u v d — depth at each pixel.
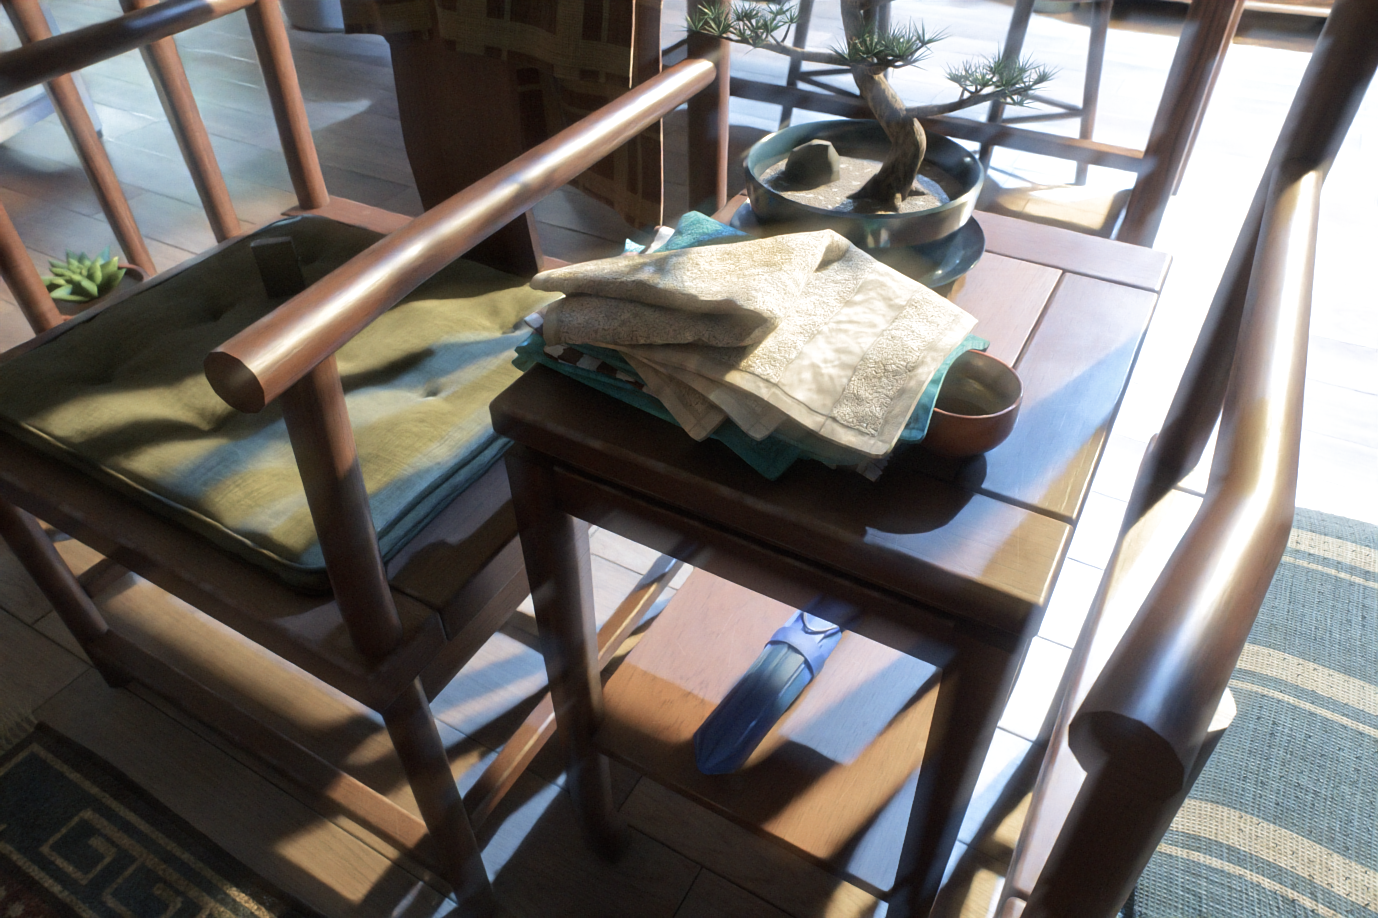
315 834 0.970
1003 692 0.493
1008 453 0.527
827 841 0.728
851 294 0.556
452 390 0.809
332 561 0.571
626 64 0.810
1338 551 0.621
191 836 0.966
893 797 0.755
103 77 2.787
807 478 0.514
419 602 0.661
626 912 0.904
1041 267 0.686
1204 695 0.295
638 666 0.858
